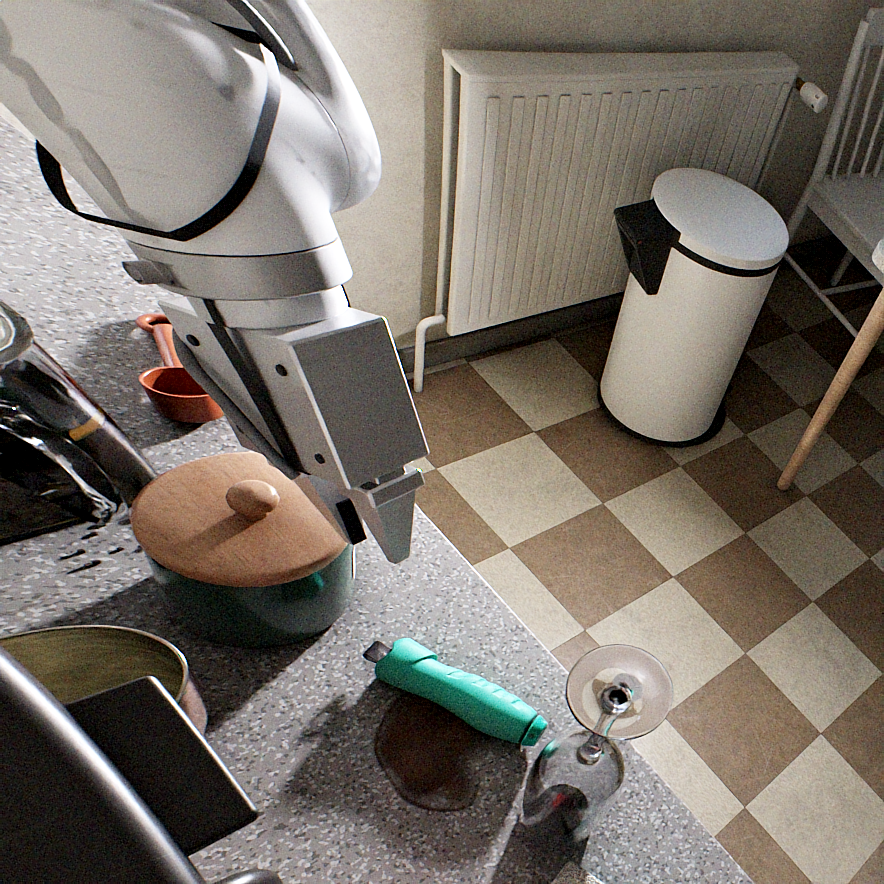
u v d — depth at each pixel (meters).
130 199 0.392
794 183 2.528
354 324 0.441
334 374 0.438
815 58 2.164
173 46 0.378
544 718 0.642
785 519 2.135
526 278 1.835
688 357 1.882
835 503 2.249
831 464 2.337
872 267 2.282
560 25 1.559
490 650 0.656
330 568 0.563
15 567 0.575
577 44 1.612
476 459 1.849
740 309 1.813
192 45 0.383
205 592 0.531
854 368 1.857
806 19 2.032
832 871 1.628
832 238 2.951
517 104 1.489
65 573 0.580
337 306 0.451
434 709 0.612
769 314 2.635
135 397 0.666
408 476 0.492
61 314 0.688
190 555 0.516
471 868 0.563
